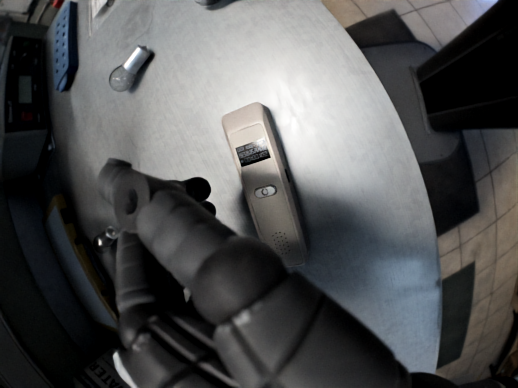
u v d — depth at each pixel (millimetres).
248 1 113
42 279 270
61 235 262
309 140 120
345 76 105
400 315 113
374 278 118
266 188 117
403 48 486
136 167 176
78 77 198
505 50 93
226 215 150
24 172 266
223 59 129
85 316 313
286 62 115
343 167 116
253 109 113
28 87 206
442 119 407
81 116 203
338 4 714
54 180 269
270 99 124
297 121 121
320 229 127
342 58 103
